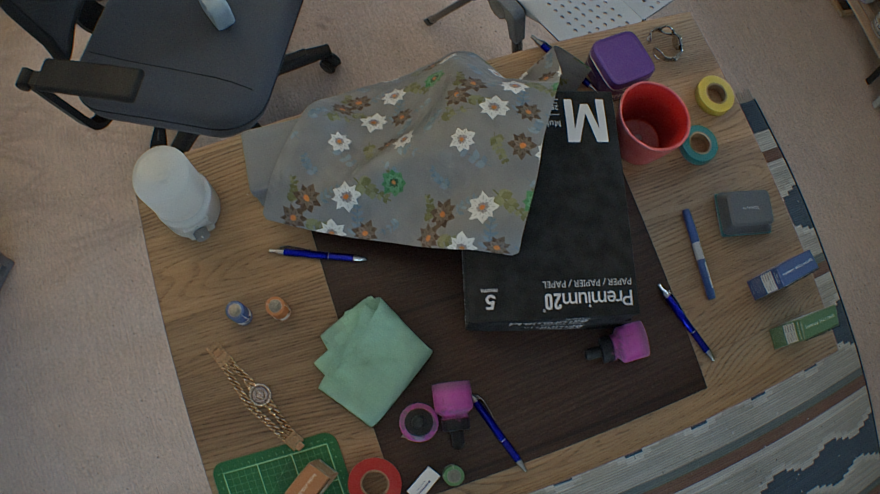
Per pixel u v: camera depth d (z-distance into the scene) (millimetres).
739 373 940
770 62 1944
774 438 1635
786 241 996
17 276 1691
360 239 975
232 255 964
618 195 876
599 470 1610
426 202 887
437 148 875
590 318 850
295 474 884
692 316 961
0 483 1528
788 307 968
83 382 1625
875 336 1720
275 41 1408
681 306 964
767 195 978
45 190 1761
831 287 1751
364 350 917
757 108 1892
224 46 1367
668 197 1008
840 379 1680
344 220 920
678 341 949
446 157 870
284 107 1844
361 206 914
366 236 925
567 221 864
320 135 938
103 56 1352
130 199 1762
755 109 1890
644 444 910
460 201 863
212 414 903
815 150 1870
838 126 1897
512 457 893
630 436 913
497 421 914
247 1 1402
